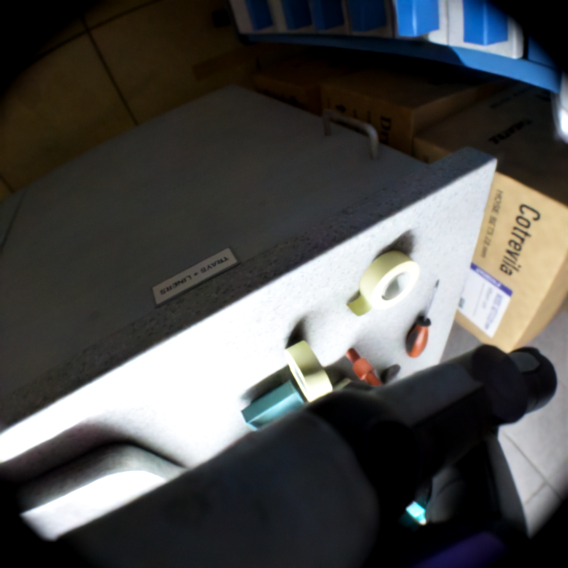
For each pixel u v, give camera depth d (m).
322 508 0.056
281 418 0.081
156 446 0.297
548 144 0.407
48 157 0.793
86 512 0.322
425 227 0.276
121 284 0.336
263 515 0.051
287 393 0.304
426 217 0.268
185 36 0.770
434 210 0.267
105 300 0.325
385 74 0.633
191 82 0.853
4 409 0.207
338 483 0.061
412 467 0.070
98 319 0.308
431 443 0.079
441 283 0.364
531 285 0.448
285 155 0.443
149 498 0.057
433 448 0.079
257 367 0.291
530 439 0.606
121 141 0.714
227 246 0.334
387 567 0.053
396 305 0.344
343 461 0.065
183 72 0.827
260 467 0.062
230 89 0.776
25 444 0.211
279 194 0.378
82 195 0.547
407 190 0.261
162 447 0.304
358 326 0.333
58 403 0.203
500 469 0.094
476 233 0.330
